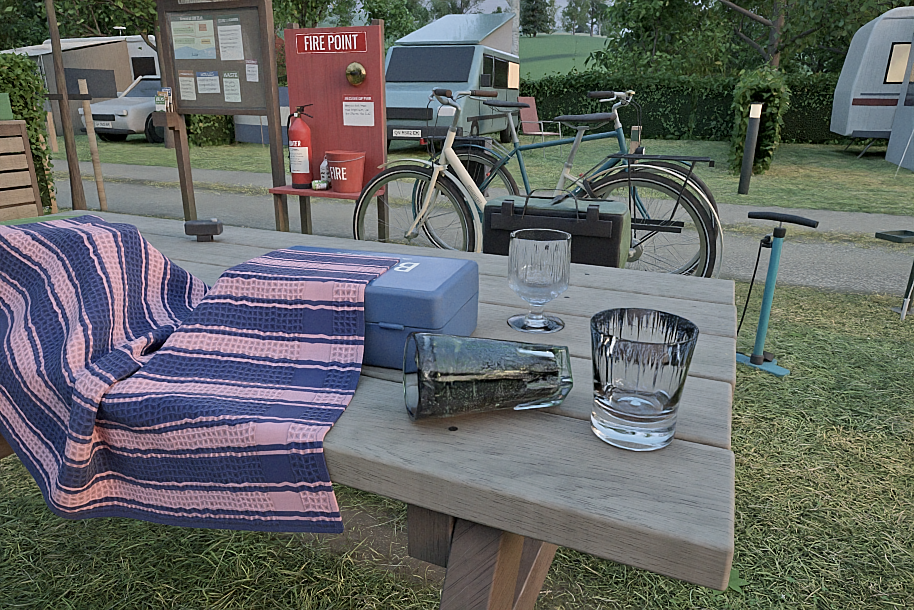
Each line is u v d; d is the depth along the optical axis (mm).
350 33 4072
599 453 532
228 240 1301
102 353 709
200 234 1278
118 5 11434
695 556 432
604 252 1313
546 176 8442
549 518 471
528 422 581
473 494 493
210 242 1281
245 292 703
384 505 1652
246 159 10458
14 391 698
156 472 643
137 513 681
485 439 552
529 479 494
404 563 1445
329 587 1357
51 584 1374
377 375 681
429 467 509
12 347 708
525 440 551
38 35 22814
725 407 612
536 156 11481
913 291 3162
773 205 6381
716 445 552
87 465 656
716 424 579
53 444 693
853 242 4748
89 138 5594
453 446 540
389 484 526
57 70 5220
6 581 1368
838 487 1744
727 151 12746
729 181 8254
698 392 643
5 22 44348
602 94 3157
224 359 672
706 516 452
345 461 538
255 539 1515
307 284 685
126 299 766
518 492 479
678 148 13342
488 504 490
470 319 771
